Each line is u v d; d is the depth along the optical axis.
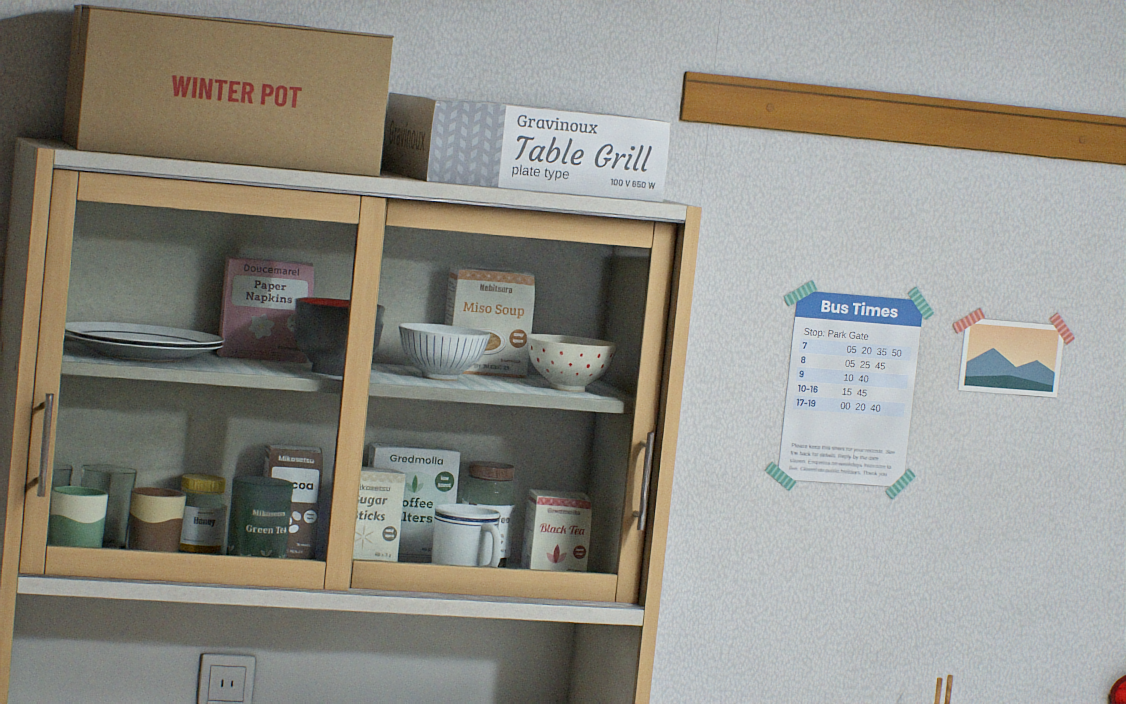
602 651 3.834
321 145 3.530
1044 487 4.142
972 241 4.073
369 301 3.550
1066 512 4.155
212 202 3.488
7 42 3.706
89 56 3.457
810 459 4.044
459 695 3.934
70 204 3.445
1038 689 4.173
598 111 3.915
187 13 3.761
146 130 3.481
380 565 3.609
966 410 4.098
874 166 4.024
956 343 4.083
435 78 3.853
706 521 4.017
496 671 3.944
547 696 3.966
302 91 3.518
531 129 3.603
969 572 4.126
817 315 4.024
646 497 3.654
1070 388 4.135
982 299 4.086
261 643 3.857
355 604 3.580
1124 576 4.189
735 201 3.978
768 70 3.970
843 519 4.068
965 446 4.103
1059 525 4.154
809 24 3.978
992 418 4.109
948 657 4.132
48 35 3.718
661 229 3.655
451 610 3.612
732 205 3.977
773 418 4.026
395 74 3.839
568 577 3.673
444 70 3.855
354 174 3.543
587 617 3.658
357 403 3.560
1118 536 4.180
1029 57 4.065
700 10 3.936
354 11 3.816
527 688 3.958
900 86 4.021
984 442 4.110
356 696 3.898
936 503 4.102
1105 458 4.161
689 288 3.645
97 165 3.442
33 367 3.448
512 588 3.656
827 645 4.082
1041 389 4.122
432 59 3.850
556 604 3.648
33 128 3.726
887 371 4.059
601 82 3.912
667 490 3.666
